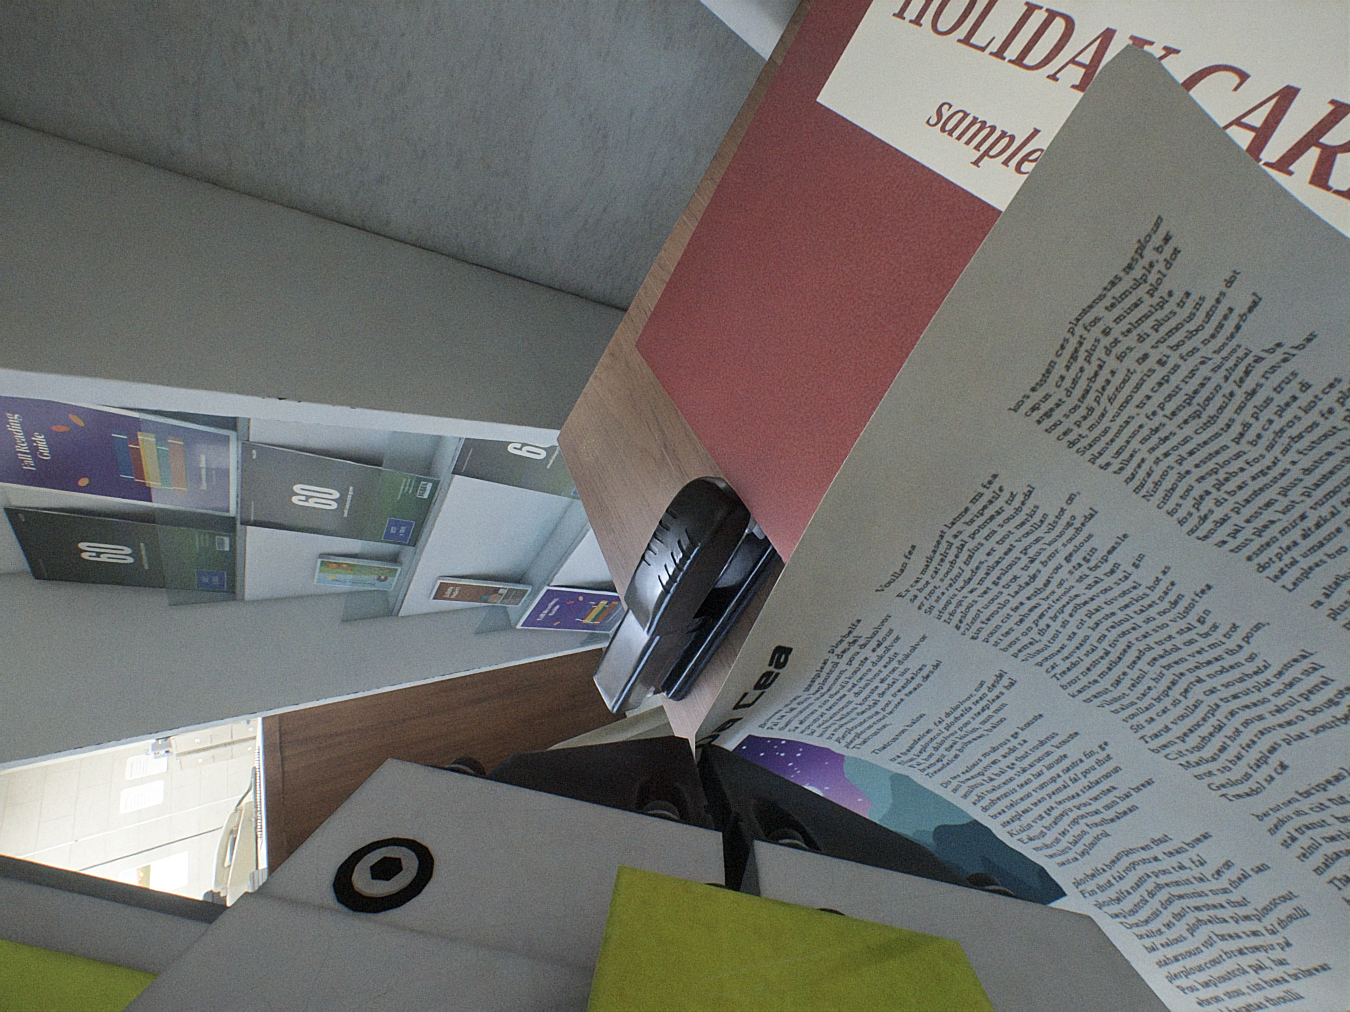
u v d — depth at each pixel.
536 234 0.824
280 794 1.155
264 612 1.094
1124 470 0.113
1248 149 0.130
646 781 0.084
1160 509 0.116
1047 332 0.101
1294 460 0.109
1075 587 0.124
